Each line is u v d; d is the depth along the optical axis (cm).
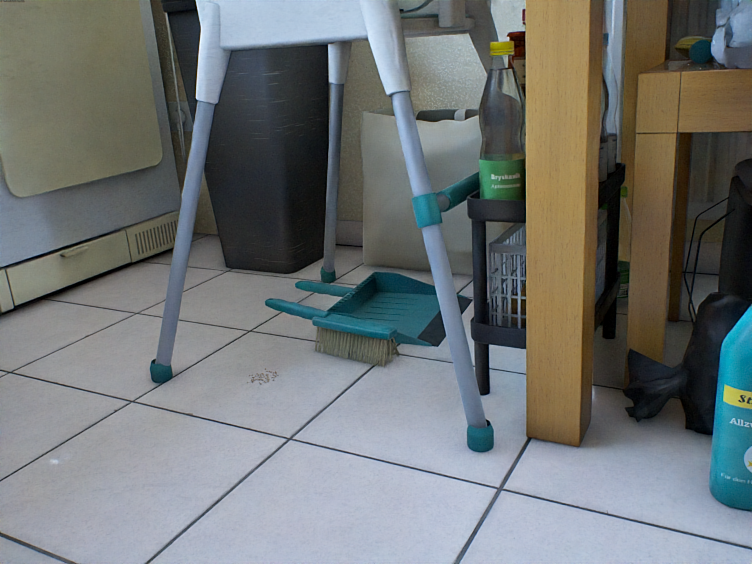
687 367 90.7
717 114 86.6
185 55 160.2
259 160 161.2
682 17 133.0
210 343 132.2
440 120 166.1
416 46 164.7
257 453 94.8
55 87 157.1
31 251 158.8
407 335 125.2
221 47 101.9
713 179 138.8
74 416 108.4
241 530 79.7
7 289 153.2
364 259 171.6
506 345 100.7
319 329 135.1
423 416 101.1
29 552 78.6
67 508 85.9
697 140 138.1
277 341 130.9
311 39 94.6
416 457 91.2
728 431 75.1
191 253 194.1
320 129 171.2
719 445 76.5
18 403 113.9
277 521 80.7
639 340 99.6
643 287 97.1
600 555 72.0
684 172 118.0
